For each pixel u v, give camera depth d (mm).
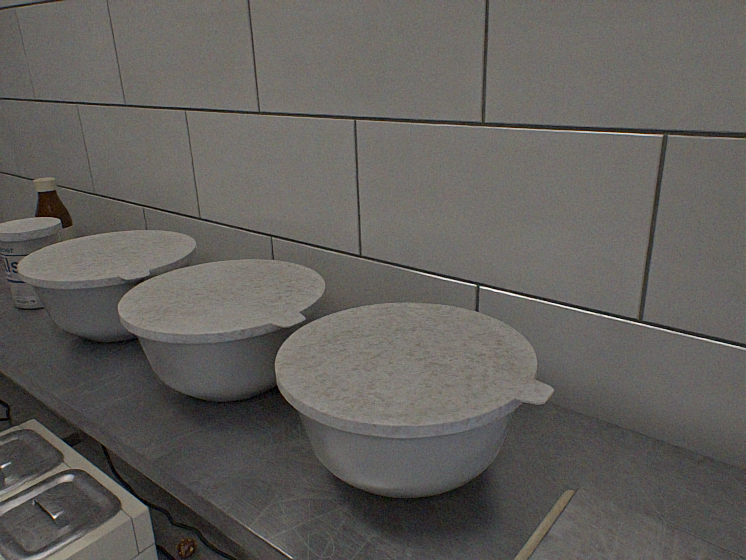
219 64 731
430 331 489
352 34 592
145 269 660
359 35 587
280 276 625
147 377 635
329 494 456
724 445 476
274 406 574
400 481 404
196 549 1072
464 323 502
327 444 414
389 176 613
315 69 635
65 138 1044
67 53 956
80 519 940
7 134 1196
